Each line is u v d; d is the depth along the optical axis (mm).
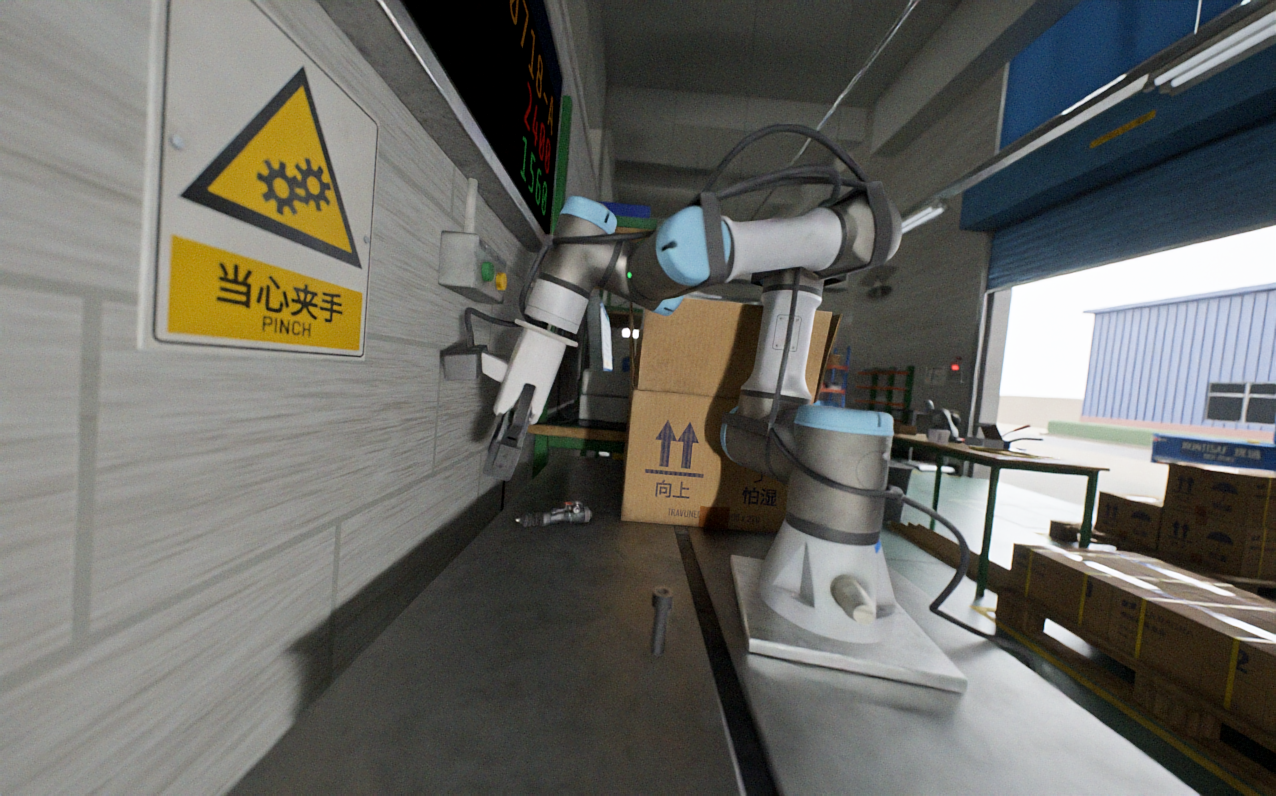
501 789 218
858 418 370
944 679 324
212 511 294
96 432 226
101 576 234
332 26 362
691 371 623
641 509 637
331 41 362
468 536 798
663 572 481
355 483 448
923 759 260
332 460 410
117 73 221
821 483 383
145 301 240
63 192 205
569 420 1246
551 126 922
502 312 880
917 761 258
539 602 396
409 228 507
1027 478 6025
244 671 331
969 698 319
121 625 245
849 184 389
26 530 203
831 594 369
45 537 209
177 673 280
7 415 193
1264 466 4003
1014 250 5149
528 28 707
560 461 1016
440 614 363
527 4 691
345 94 378
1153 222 3749
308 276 355
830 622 361
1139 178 3937
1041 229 4846
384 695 271
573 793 219
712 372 624
